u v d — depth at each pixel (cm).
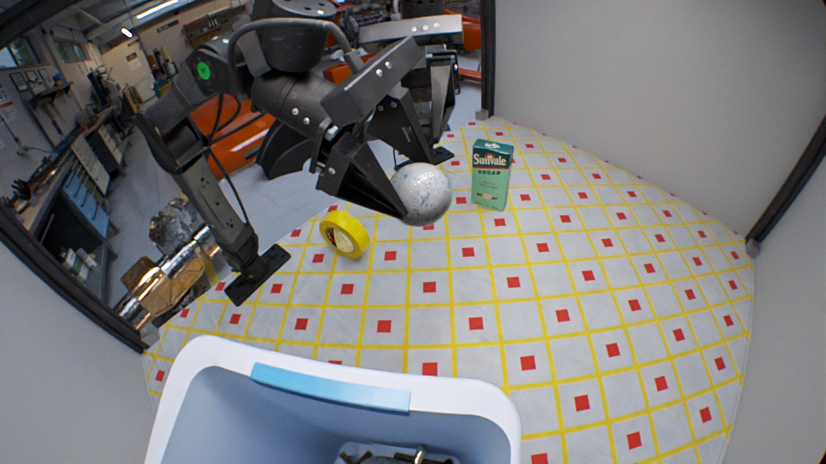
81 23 445.3
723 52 39.4
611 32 60.5
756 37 30.7
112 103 404.0
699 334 42.3
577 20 65.7
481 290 60.0
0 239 23.3
